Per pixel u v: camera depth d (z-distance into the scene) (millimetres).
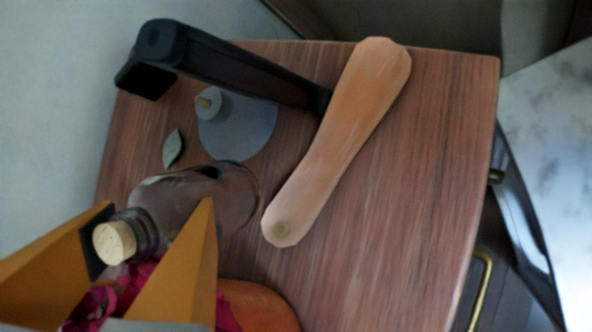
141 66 343
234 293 238
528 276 701
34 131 344
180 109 377
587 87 344
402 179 274
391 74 283
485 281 335
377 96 286
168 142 367
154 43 179
